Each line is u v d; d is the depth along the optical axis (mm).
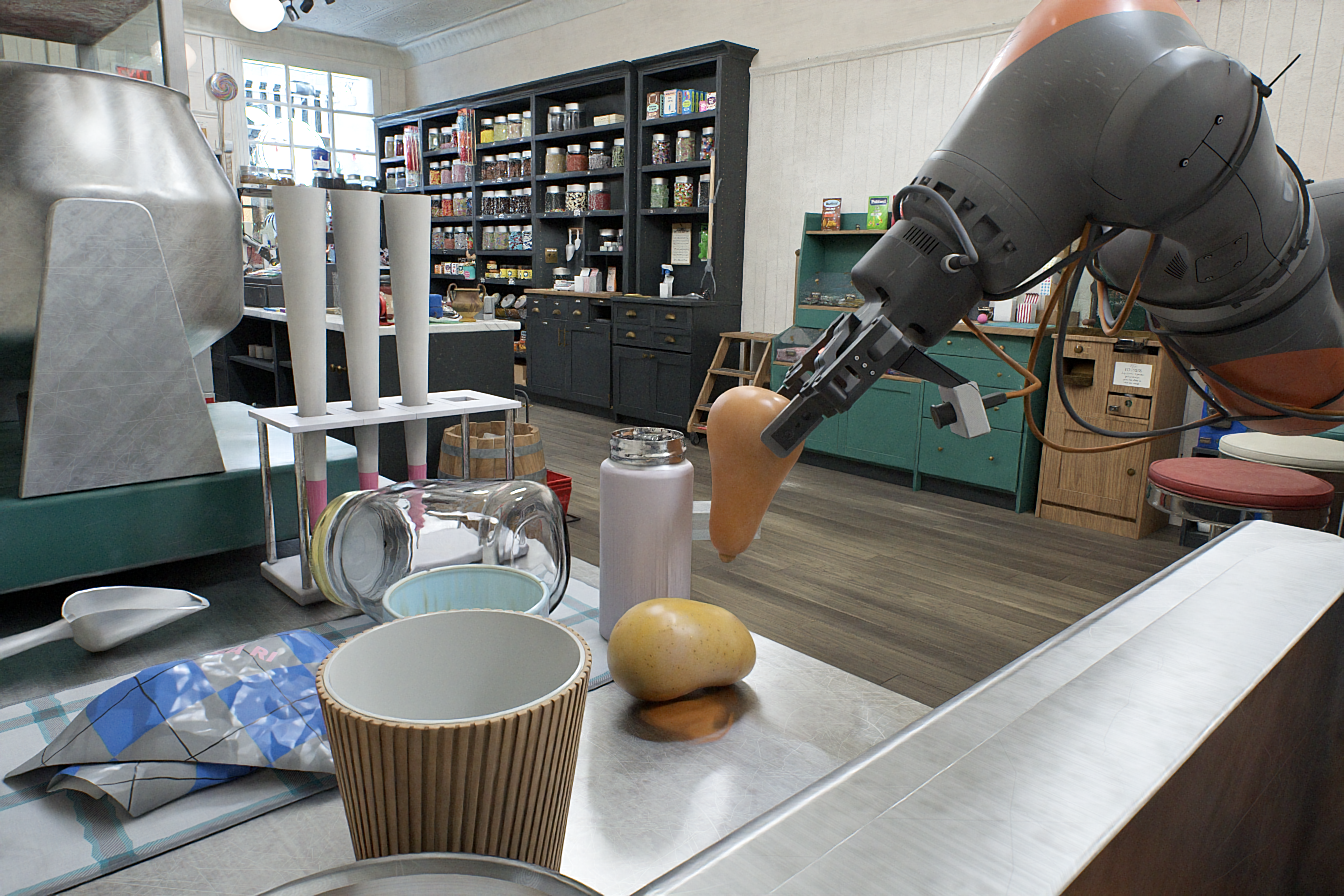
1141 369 3836
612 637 530
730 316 5990
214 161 799
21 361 698
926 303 549
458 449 3069
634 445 589
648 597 601
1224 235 553
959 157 542
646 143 6219
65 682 548
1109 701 123
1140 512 3911
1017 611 3088
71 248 638
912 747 120
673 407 5987
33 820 414
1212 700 124
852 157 5263
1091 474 4055
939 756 118
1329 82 3577
